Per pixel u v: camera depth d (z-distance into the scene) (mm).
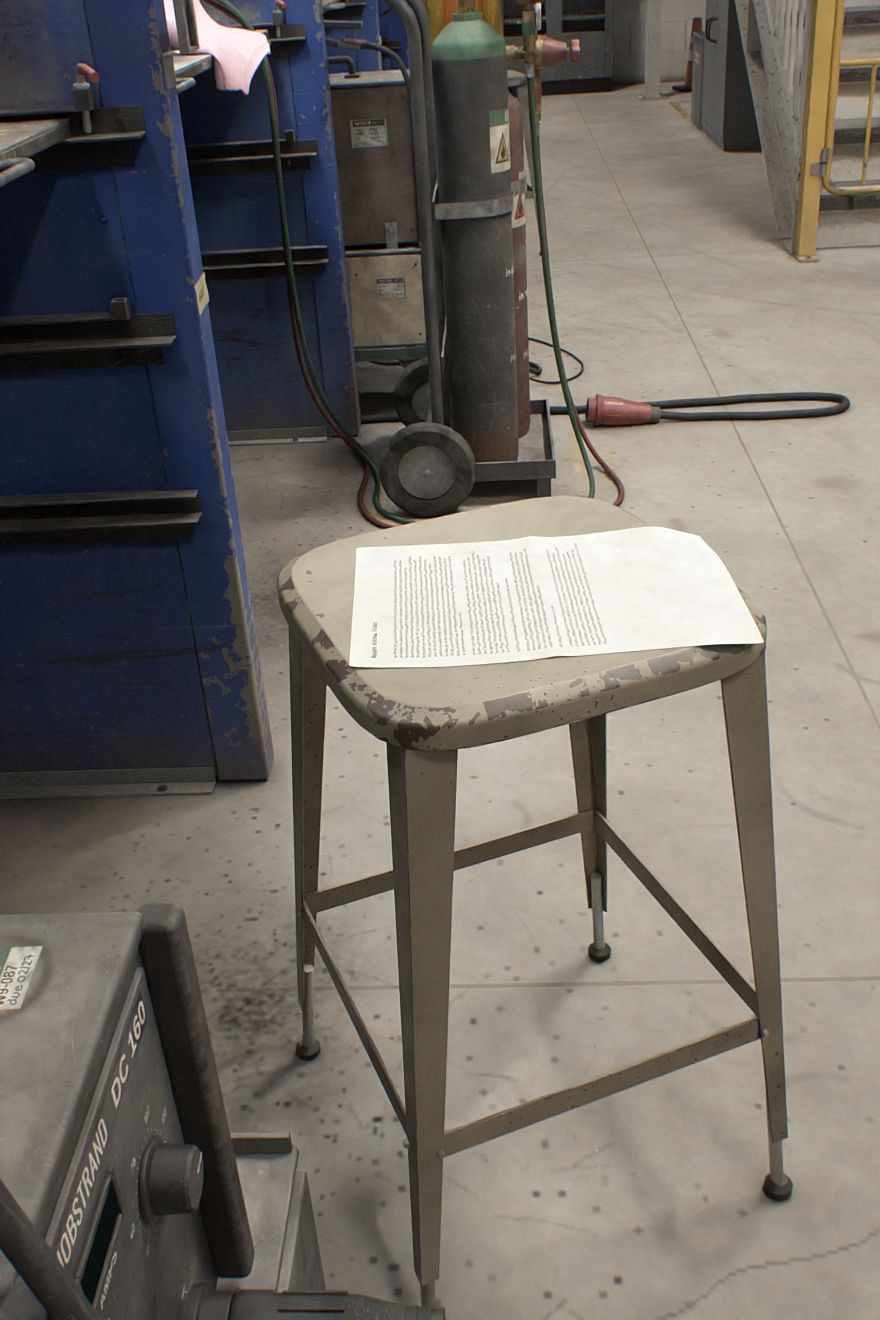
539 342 3745
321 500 2794
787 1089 1325
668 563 1031
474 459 2630
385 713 868
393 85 2907
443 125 2382
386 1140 1300
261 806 1817
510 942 1543
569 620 962
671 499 2683
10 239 1496
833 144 4650
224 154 2813
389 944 1553
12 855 1752
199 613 1730
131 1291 600
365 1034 1122
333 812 1794
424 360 2984
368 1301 710
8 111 1408
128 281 1515
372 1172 1267
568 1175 1250
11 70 1404
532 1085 1350
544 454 2782
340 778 1866
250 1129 1322
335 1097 1352
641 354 3587
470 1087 1353
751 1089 1328
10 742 1852
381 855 1704
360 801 1813
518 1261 1172
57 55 1395
